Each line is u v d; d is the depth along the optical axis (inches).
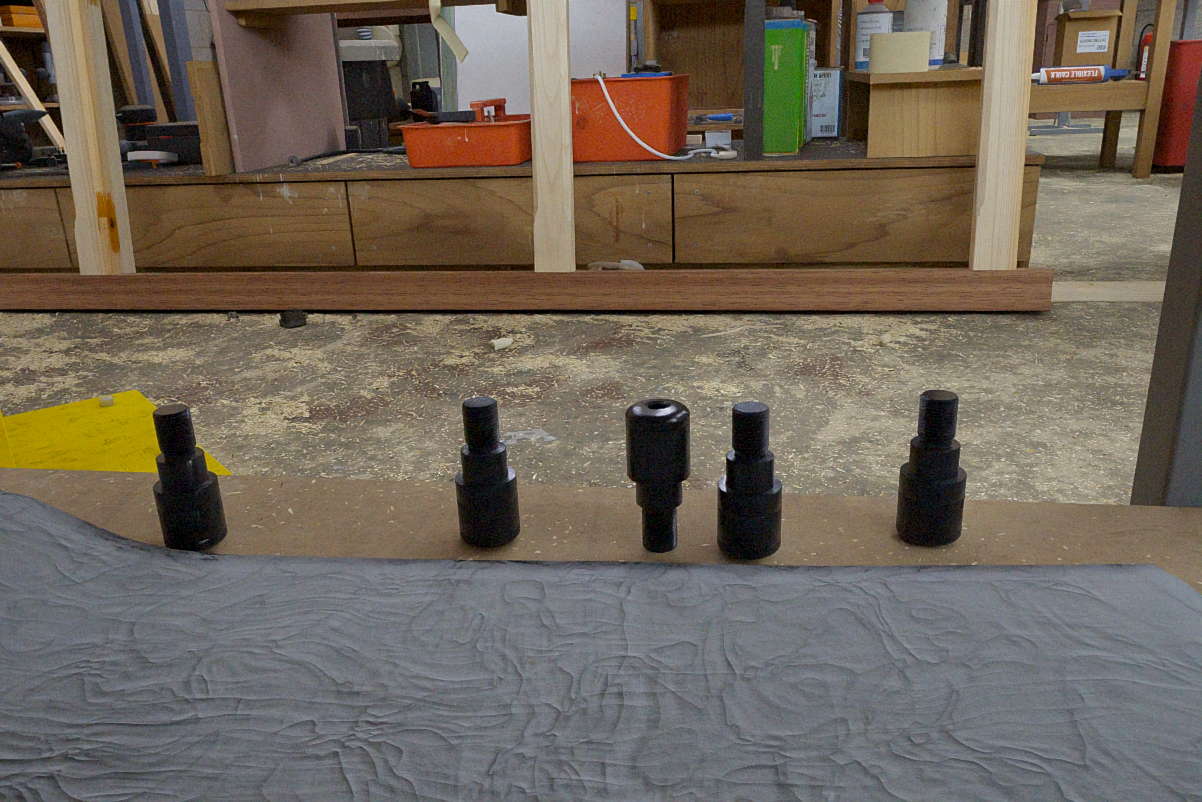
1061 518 17.55
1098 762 9.86
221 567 16.27
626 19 147.65
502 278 69.85
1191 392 17.16
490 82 152.15
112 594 15.17
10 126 92.75
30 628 13.98
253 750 11.24
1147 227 94.73
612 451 44.53
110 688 12.59
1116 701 10.76
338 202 83.81
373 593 14.99
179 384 57.32
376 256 84.92
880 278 65.36
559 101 66.25
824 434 45.51
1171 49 130.00
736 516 16.15
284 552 17.48
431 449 45.67
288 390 55.35
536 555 16.99
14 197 88.88
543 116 66.67
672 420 15.82
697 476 41.43
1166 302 17.93
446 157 81.51
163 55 221.86
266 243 86.25
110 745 11.45
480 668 12.64
